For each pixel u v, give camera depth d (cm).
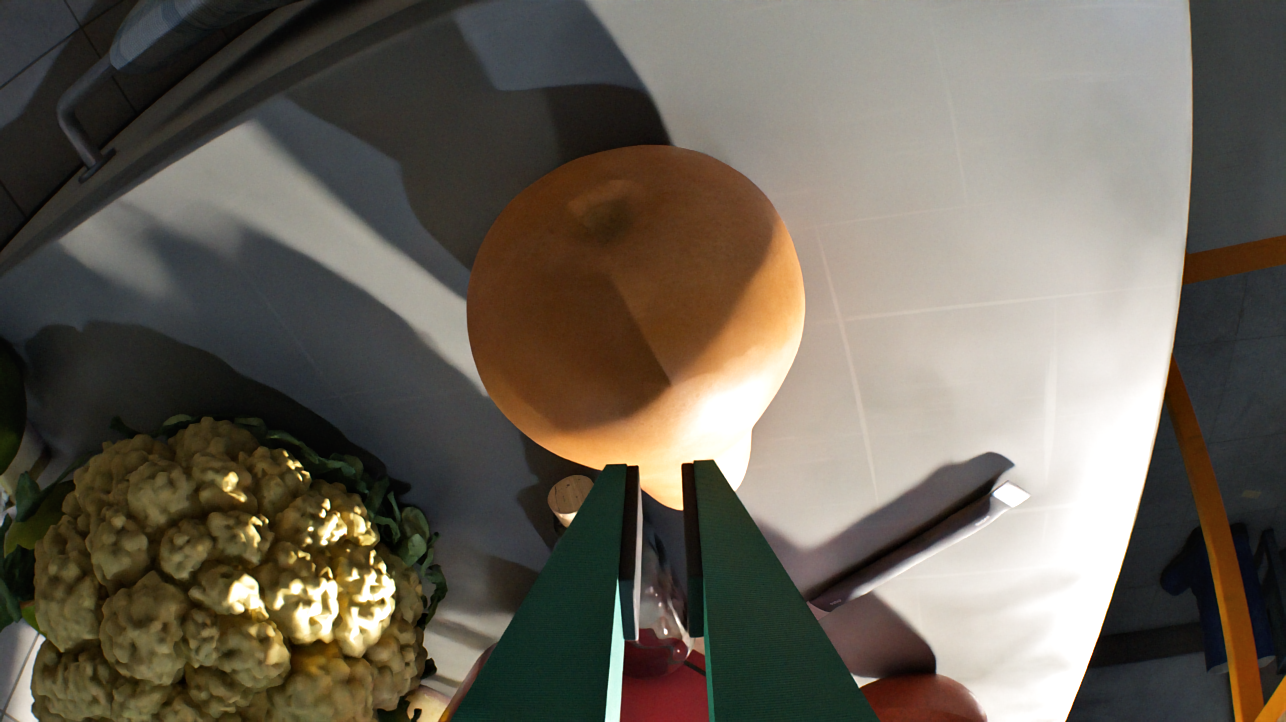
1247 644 54.7
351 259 20.9
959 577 26.9
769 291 13.3
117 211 20.9
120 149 34.8
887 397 20.8
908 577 27.5
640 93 15.5
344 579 23.3
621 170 13.8
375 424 26.7
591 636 8.5
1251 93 55.3
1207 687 162.9
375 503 26.6
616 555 10.1
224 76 31.8
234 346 25.0
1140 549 156.5
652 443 13.7
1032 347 18.2
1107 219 14.8
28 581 24.0
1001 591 27.1
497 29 14.8
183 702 19.3
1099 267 15.8
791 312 13.8
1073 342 17.7
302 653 22.2
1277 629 141.2
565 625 8.8
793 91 14.7
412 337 22.9
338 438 28.0
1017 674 32.4
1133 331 16.8
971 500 23.4
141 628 18.7
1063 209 15.0
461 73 15.8
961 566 26.3
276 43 30.9
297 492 24.2
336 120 17.3
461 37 15.1
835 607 28.9
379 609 23.8
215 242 21.3
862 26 13.2
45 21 42.7
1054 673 31.8
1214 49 53.9
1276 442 119.7
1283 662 133.9
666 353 12.7
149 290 23.6
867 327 19.1
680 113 15.7
